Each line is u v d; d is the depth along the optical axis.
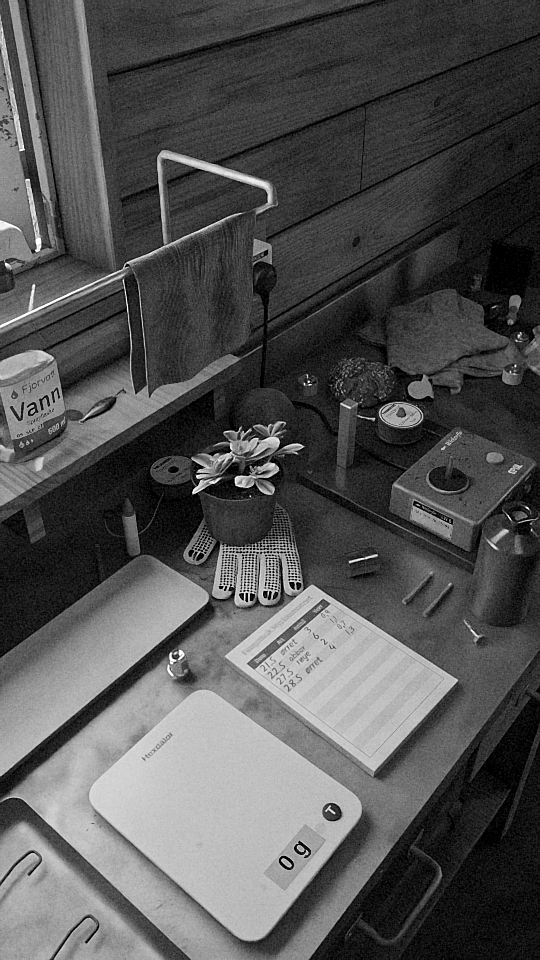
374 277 1.520
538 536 0.942
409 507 1.099
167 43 0.973
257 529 1.074
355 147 1.345
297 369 1.438
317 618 0.997
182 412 1.247
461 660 0.964
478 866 1.672
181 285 0.830
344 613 1.003
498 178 1.791
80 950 0.723
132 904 0.727
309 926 0.741
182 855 0.772
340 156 1.324
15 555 1.095
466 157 1.643
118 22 0.911
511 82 1.661
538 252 2.145
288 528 1.116
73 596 1.040
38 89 0.966
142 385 0.879
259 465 1.056
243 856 0.771
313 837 0.784
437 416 1.332
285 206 1.268
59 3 0.882
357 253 1.478
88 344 1.071
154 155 1.028
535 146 1.870
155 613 1.015
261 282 1.154
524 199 1.941
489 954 1.547
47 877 0.771
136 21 0.928
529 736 1.484
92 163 0.973
